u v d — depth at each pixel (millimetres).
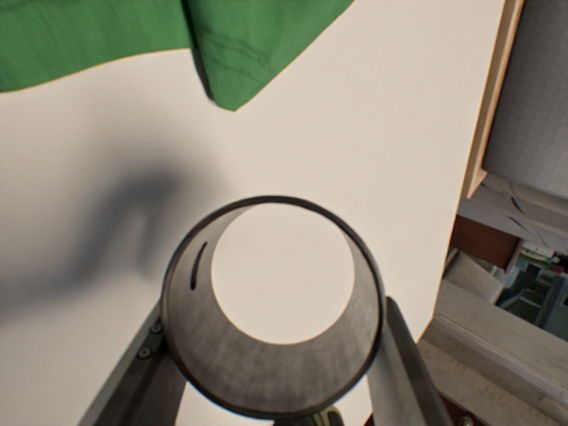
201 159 139
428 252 484
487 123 492
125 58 101
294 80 161
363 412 576
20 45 78
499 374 1835
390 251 360
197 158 138
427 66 259
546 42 404
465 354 1930
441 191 415
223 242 167
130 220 126
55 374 128
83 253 118
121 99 108
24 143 94
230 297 188
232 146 149
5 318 108
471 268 2172
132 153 117
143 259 137
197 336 105
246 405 92
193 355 97
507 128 492
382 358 90
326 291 279
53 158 101
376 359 97
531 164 501
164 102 119
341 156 217
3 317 107
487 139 525
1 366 112
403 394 75
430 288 595
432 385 79
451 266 2196
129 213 125
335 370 100
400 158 287
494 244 1925
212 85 124
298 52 150
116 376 80
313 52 163
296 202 88
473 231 1965
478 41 317
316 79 172
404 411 72
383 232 323
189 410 200
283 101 161
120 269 131
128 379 79
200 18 107
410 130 280
